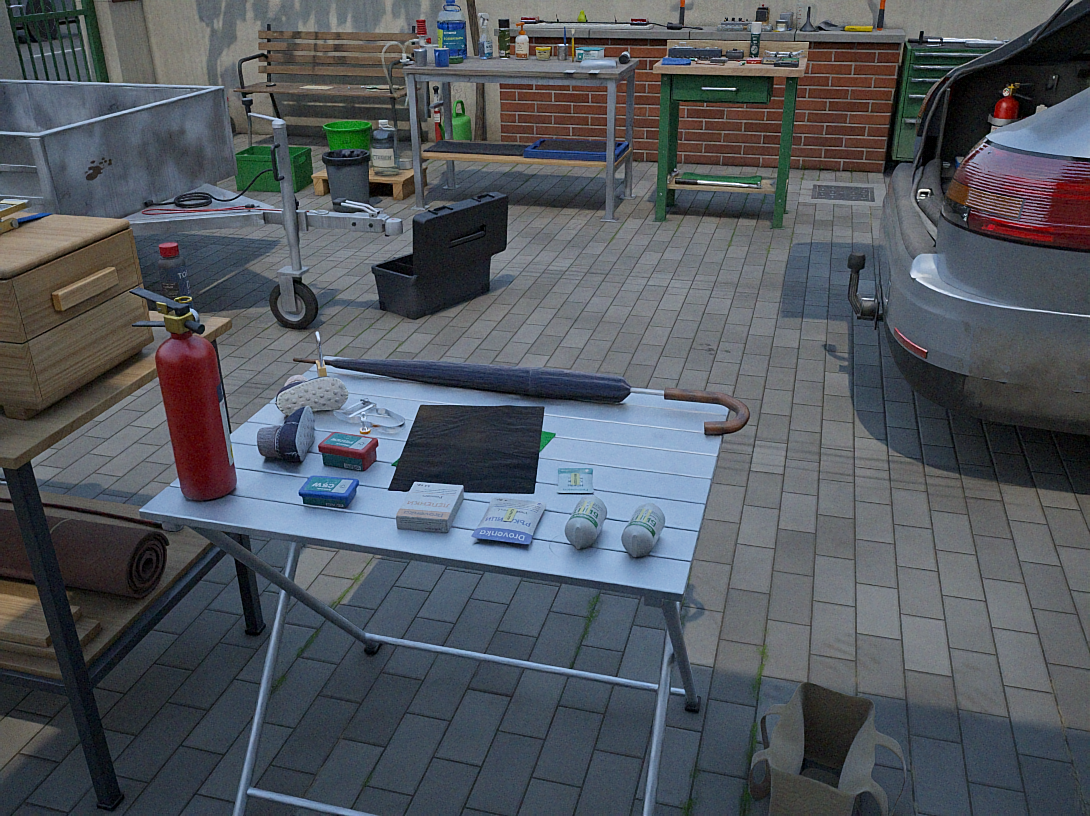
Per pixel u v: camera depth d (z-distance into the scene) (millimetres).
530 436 1636
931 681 2116
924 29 6316
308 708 2063
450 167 6119
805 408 3315
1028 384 2560
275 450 1559
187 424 1404
